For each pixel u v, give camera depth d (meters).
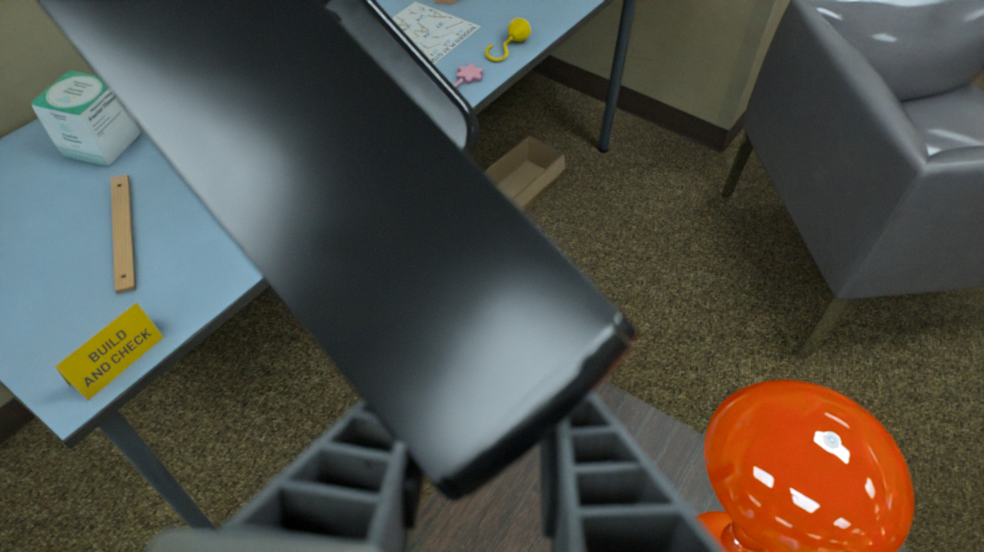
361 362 0.108
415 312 0.108
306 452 0.102
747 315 2.074
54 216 1.276
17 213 1.279
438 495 0.804
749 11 2.147
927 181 1.434
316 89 0.117
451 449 0.103
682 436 0.855
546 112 2.670
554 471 0.107
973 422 1.861
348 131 0.114
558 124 2.625
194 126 0.120
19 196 1.307
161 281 1.184
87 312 1.141
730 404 0.588
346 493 0.094
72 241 1.238
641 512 0.093
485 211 0.108
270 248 0.114
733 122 2.450
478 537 0.774
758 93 2.032
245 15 0.121
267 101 0.118
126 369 1.074
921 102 1.964
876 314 2.083
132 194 1.314
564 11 1.743
